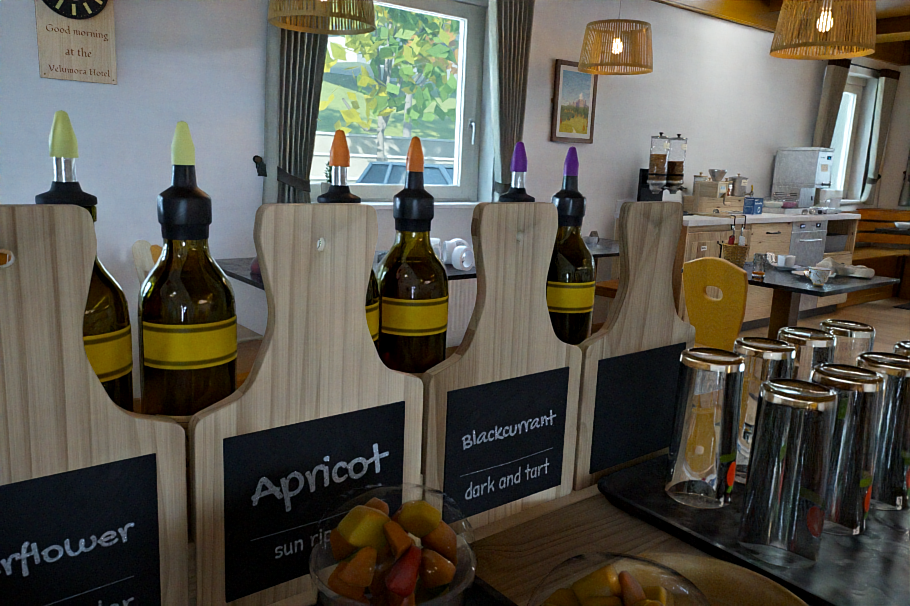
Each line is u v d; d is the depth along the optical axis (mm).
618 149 5227
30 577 392
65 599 405
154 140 3259
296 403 476
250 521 468
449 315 4382
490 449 594
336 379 492
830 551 585
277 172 3547
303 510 492
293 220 452
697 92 5688
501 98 4322
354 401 504
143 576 430
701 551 583
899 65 7753
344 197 509
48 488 389
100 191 3159
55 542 396
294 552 493
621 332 678
